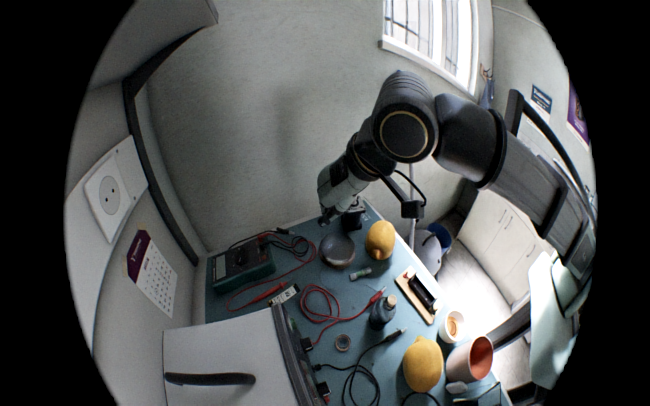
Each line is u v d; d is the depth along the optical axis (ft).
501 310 2.590
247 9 0.603
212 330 0.414
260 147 1.421
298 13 0.815
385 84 0.419
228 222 1.652
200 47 0.601
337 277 1.148
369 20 1.041
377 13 0.995
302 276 1.150
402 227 3.899
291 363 0.384
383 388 0.604
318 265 1.219
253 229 1.884
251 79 1.027
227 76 0.900
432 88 1.904
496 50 1.610
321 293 1.060
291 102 1.322
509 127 0.238
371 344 0.807
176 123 0.830
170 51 0.293
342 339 0.839
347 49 1.202
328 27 0.996
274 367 0.372
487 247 3.556
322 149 1.763
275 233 1.441
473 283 3.588
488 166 0.297
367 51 1.277
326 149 1.786
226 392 0.270
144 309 0.337
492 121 0.250
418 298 0.958
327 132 1.673
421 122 0.343
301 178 1.842
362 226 1.507
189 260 1.047
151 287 0.461
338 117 1.626
